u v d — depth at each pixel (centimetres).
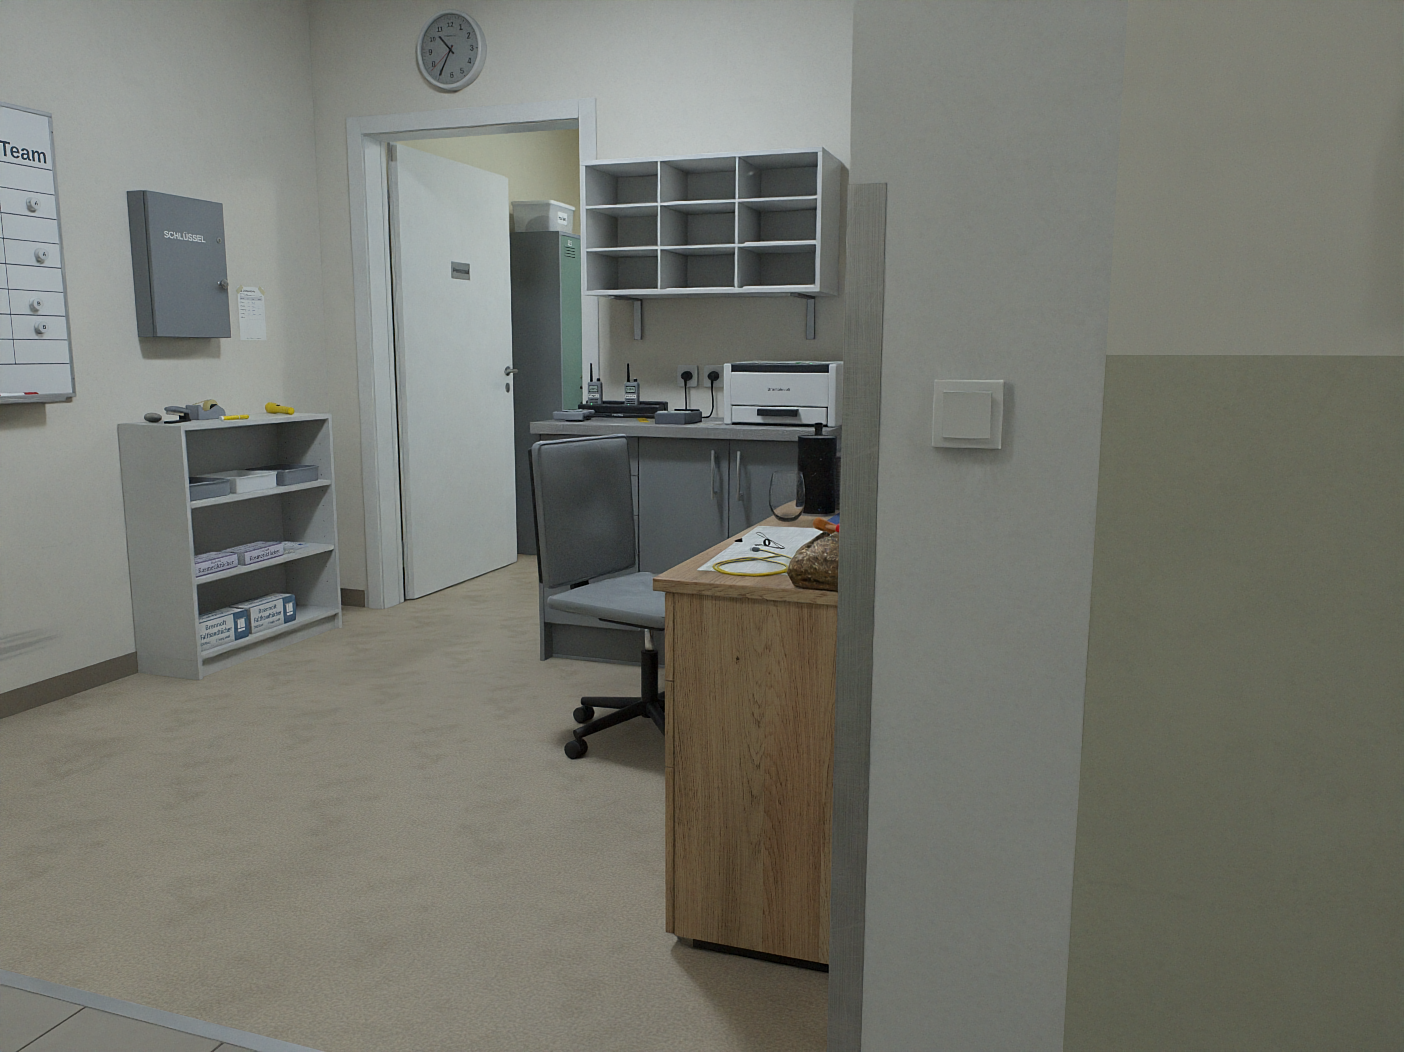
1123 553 126.6
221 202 421.9
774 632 196.6
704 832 207.4
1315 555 120.0
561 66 428.4
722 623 199.7
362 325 474.9
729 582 198.0
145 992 198.8
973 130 125.1
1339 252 115.0
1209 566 123.8
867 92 128.4
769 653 197.5
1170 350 121.8
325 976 204.0
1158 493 124.4
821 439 274.5
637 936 218.2
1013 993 139.1
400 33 449.2
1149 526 125.2
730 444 375.0
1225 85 116.1
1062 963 136.4
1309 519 119.7
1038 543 129.7
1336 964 125.7
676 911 212.0
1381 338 114.9
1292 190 115.5
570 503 322.8
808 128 400.5
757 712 200.1
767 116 404.8
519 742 326.4
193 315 400.0
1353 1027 126.1
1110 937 133.9
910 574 135.3
